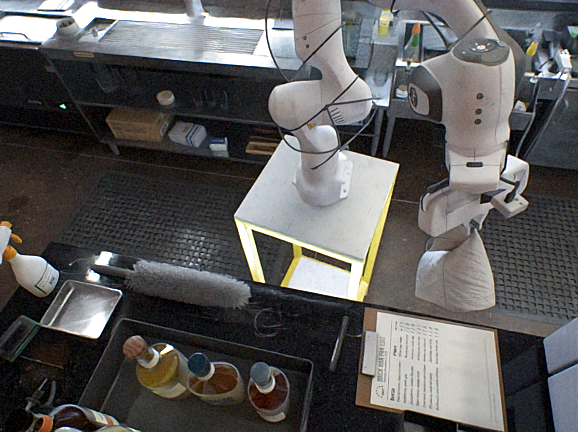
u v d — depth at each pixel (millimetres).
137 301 995
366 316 935
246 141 2644
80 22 2292
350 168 1238
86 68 2497
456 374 845
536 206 2389
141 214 2518
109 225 2489
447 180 588
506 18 2235
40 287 984
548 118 1952
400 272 2176
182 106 2358
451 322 915
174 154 2856
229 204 2528
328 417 811
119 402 847
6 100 2806
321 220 1132
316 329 926
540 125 2191
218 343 848
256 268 1416
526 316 1980
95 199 2630
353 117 911
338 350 880
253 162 2536
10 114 2966
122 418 827
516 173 621
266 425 805
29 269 948
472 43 501
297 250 1962
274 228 1124
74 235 2451
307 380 853
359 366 866
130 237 2411
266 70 1917
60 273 1058
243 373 870
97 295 1007
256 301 977
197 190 2617
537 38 2176
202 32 2205
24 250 2407
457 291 732
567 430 719
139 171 2769
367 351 874
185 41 2155
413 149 2754
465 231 670
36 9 2564
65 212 2575
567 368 772
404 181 2578
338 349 881
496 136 526
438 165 2649
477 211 631
